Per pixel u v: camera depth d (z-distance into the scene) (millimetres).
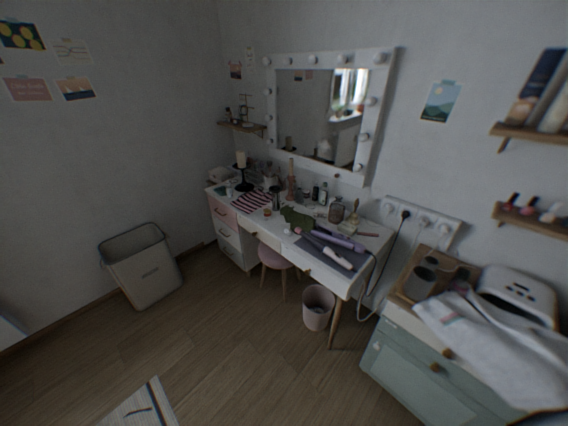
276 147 1561
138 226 1634
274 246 1236
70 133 1199
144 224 1654
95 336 1468
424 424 1091
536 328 703
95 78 1187
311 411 1137
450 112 841
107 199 1445
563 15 595
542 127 635
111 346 1414
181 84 1497
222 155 1948
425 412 983
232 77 1648
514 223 742
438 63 810
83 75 1151
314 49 1119
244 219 1367
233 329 1496
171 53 1389
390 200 1109
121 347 1408
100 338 1456
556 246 784
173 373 1285
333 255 989
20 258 1249
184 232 1972
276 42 1260
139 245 1689
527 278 814
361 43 960
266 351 1378
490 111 765
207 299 1690
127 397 1194
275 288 1766
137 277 1476
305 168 1436
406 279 905
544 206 765
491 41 701
